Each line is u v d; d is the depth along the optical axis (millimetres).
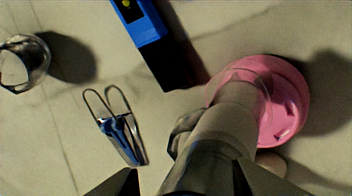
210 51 344
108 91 385
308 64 329
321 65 327
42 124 425
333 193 376
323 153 360
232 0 322
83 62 378
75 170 442
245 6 321
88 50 372
